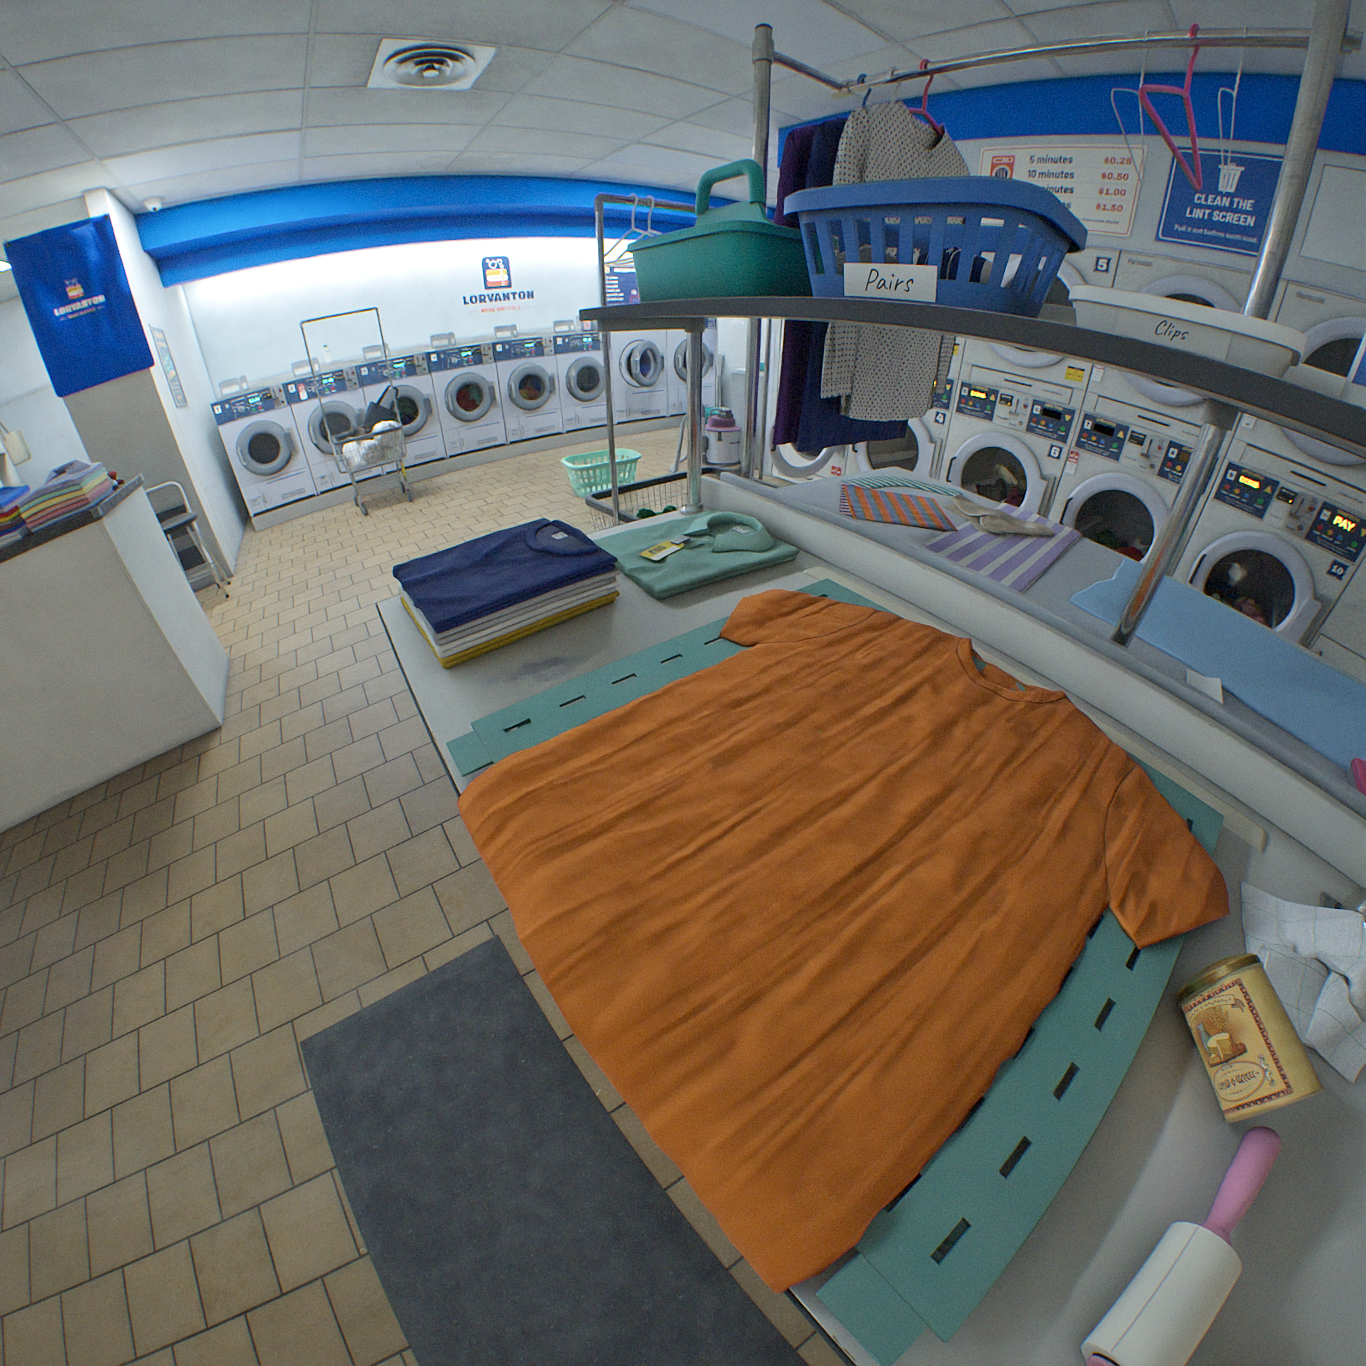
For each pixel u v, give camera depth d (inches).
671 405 236.73
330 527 150.67
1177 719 20.79
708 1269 28.25
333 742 72.50
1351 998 10.25
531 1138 35.53
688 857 17.00
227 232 98.70
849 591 31.72
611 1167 34.12
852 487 51.42
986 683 24.16
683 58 68.14
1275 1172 8.00
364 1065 38.64
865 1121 10.67
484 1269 27.20
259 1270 23.91
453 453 189.53
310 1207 28.70
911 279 15.87
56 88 27.89
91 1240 21.03
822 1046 12.24
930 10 45.34
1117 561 41.36
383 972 46.40
